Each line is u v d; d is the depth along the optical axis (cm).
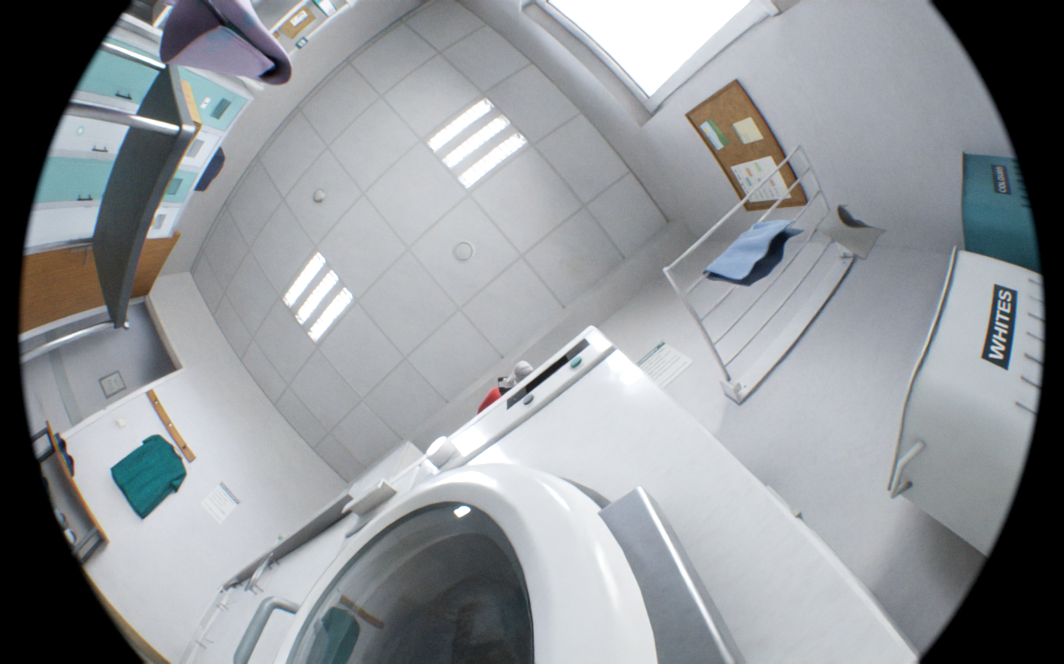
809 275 92.7
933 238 37.5
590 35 138.3
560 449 28.6
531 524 15.7
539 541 14.2
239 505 139.2
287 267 213.3
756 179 112.2
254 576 49.8
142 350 164.7
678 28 88.5
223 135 105.5
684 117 125.3
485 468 25.4
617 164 216.4
